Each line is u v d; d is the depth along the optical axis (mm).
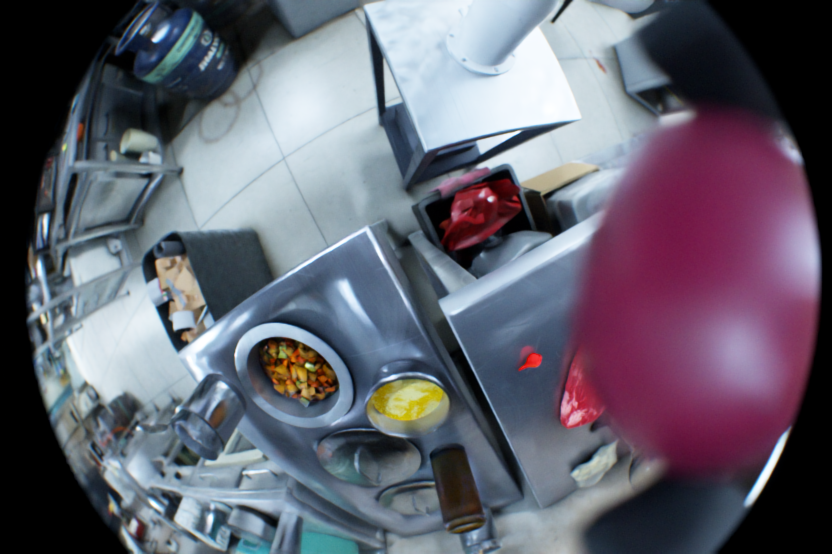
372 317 280
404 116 684
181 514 262
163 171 636
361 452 327
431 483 383
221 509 354
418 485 381
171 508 338
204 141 764
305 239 985
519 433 291
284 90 778
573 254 226
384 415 299
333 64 777
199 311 563
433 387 296
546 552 305
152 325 945
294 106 813
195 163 785
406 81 298
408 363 286
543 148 999
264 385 311
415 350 298
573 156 1024
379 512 418
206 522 280
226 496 352
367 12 246
